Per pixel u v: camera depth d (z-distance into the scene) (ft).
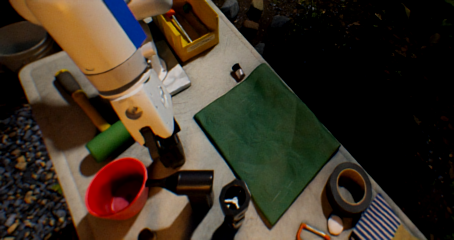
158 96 1.363
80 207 2.009
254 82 2.895
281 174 2.380
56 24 0.982
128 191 2.091
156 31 3.140
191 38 3.153
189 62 2.957
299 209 2.251
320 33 7.094
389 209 2.310
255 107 2.750
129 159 1.974
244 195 1.777
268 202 2.205
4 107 4.661
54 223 3.849
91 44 1.054
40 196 3.987
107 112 2.462
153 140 1.302
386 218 2.257
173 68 2.804
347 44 6.904
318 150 2.518
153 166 2.253
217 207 2.153
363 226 2.189
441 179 5.253
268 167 2.403
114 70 1.140
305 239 2.127
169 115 1.434
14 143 4.369
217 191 2.223
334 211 2.290
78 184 2.092
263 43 6.329
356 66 6.686
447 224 4.751
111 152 2.170
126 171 2.054
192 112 2.607
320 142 2.560
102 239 1.920
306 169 2.417
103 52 1.089
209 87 2.811
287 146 2.548
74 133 2.308
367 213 2.257
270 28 6.832
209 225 2.070
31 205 3.916
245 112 2.696
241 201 1.827
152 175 2.211
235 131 2.553
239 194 1.851
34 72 2.582
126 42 1.158
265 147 2.512
